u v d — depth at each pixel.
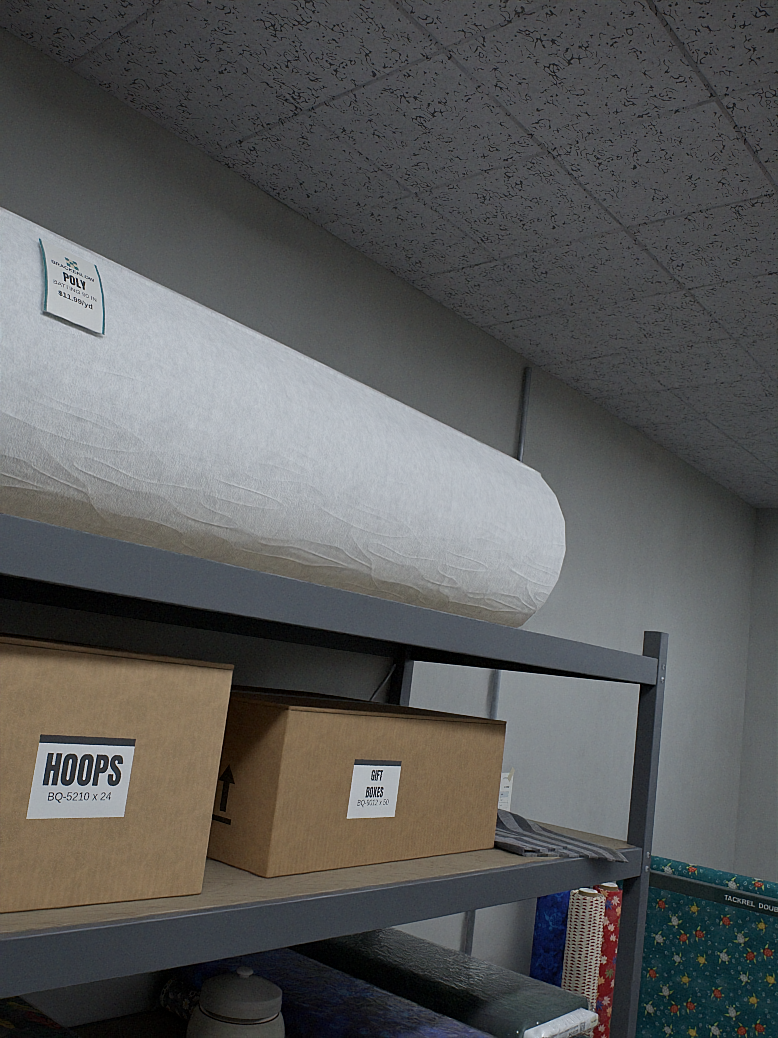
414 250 1.970
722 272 1.887
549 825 1.739
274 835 1.043
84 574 0.778
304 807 1.082
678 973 2.511
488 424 2.387
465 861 1.282
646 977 2.562
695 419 2.866
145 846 0.880
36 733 0.801
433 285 2.134
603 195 1.658
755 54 1.244
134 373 0.961
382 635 1.073
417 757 1.258
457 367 2.287
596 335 2.308
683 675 3.330
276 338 1.821
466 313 2.273
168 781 0.901
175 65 1.432
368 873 1.128
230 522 1.109
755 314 2.062
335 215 1.858
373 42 1.323
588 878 1.445
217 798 1.108
